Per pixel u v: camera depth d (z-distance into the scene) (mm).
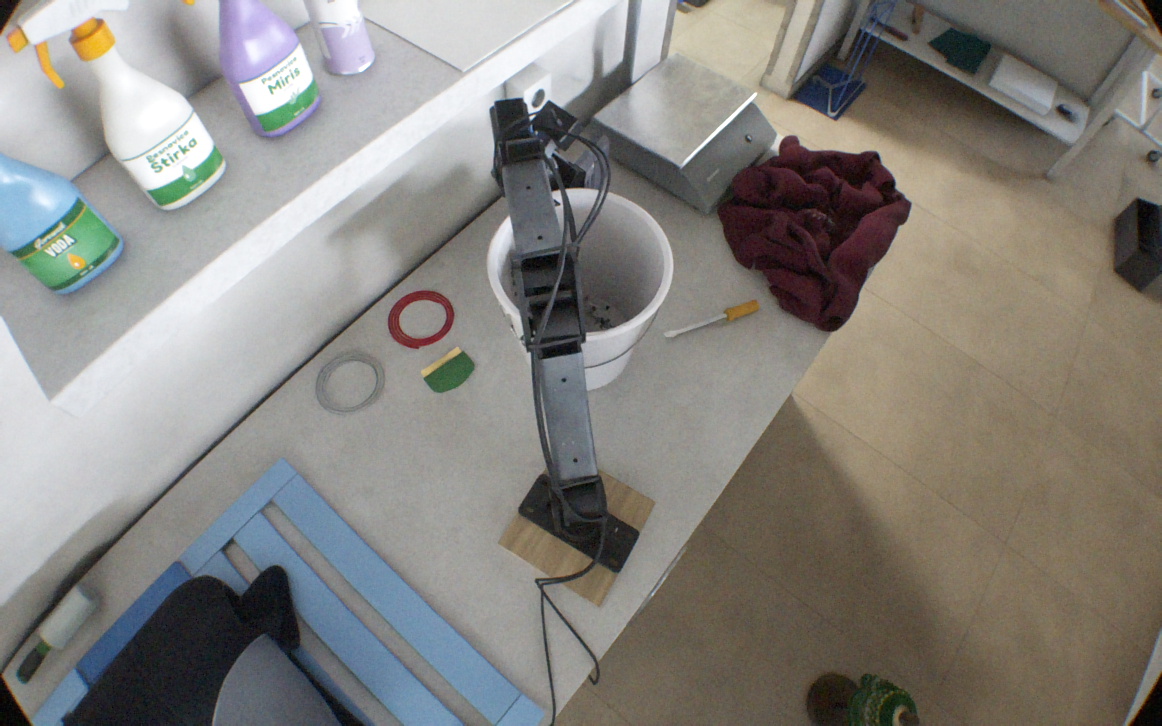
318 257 923
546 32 670
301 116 567
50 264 436
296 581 854
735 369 1058
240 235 505
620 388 1034
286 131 563
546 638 840
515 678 816
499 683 801
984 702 1559
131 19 494
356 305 1078
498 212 1215
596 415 1009
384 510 923
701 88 1263
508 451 974
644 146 1174
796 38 2487
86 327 457
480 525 917
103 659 778
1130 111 2950
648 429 999
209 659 675
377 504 927
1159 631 1620
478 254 1163
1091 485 1881
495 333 1079
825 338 1094
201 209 519
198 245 499
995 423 1988
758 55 2914
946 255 2338
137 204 521
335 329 1069
